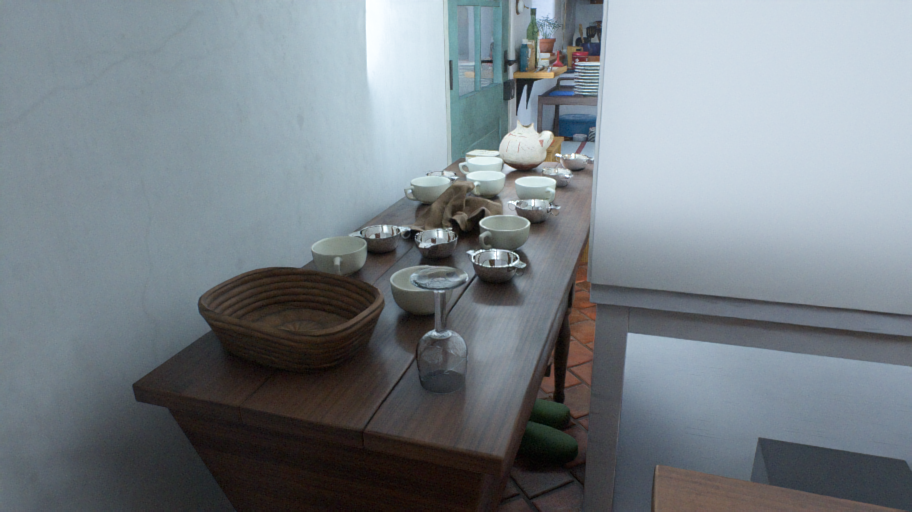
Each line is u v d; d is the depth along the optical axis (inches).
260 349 31.42
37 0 27.82
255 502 35.52
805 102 28.74
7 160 27.20
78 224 30.89
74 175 30.42
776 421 62.29
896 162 28.51
